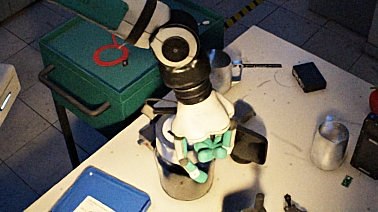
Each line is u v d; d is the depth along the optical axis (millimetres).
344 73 1457
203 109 797
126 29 724
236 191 1187
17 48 2851
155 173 1229
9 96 1113
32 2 3172
